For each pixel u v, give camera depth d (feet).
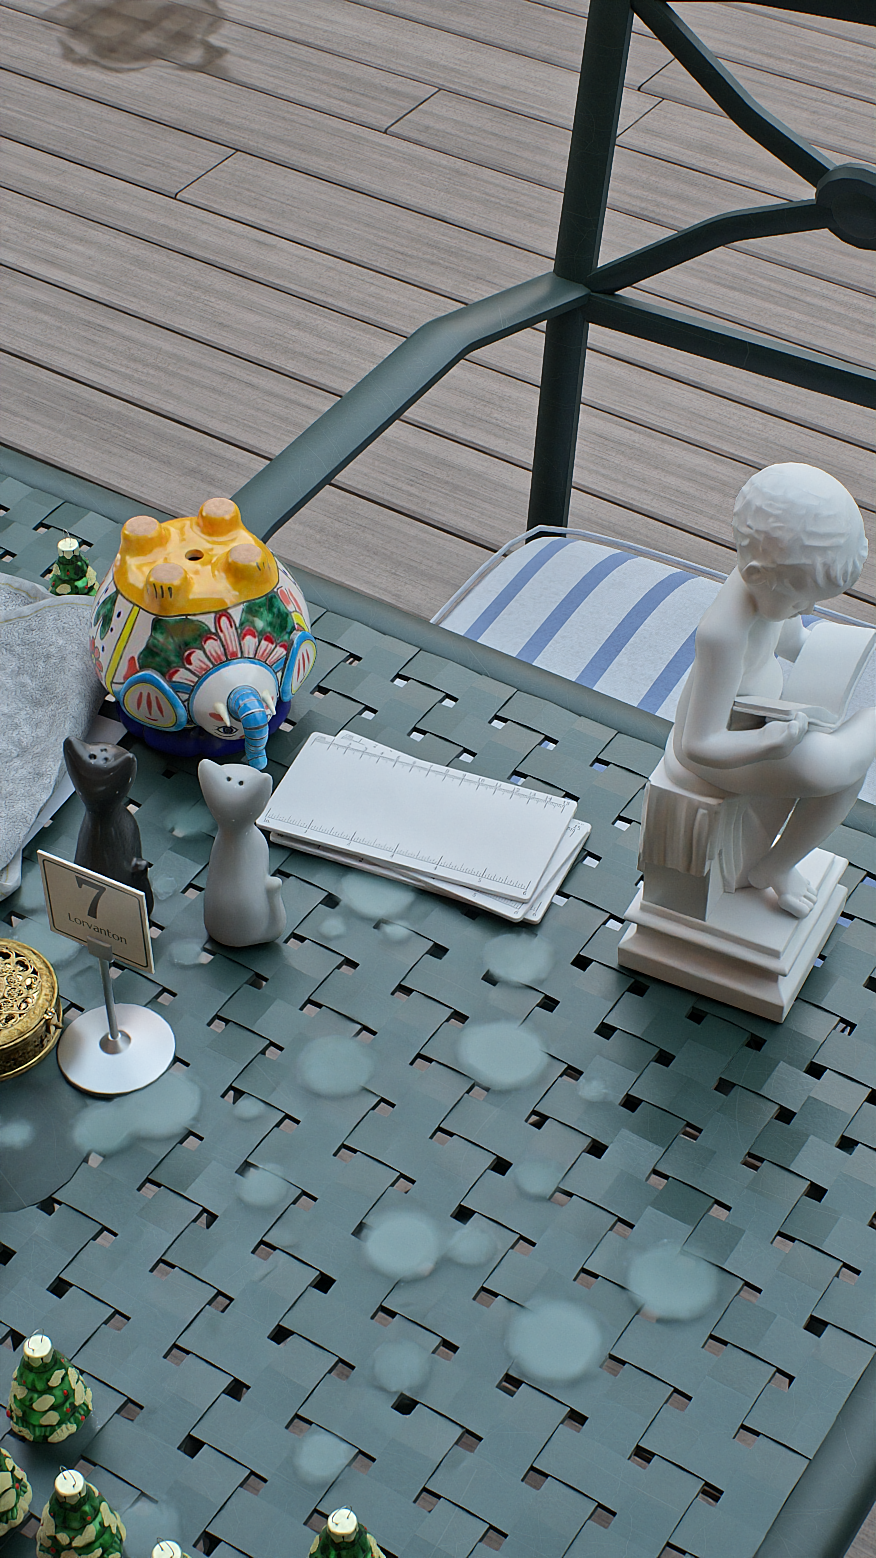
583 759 4.634
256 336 9.901
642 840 4.042
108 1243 6.720
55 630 4.744
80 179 10.797
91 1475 3.551
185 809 4.528
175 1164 3.952
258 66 11.529
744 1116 4.015
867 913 4.341
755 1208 3.883
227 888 4.200
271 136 11.056
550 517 6.627
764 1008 4.142
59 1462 3.567
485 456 9.309
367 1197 3.900
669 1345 3.700
